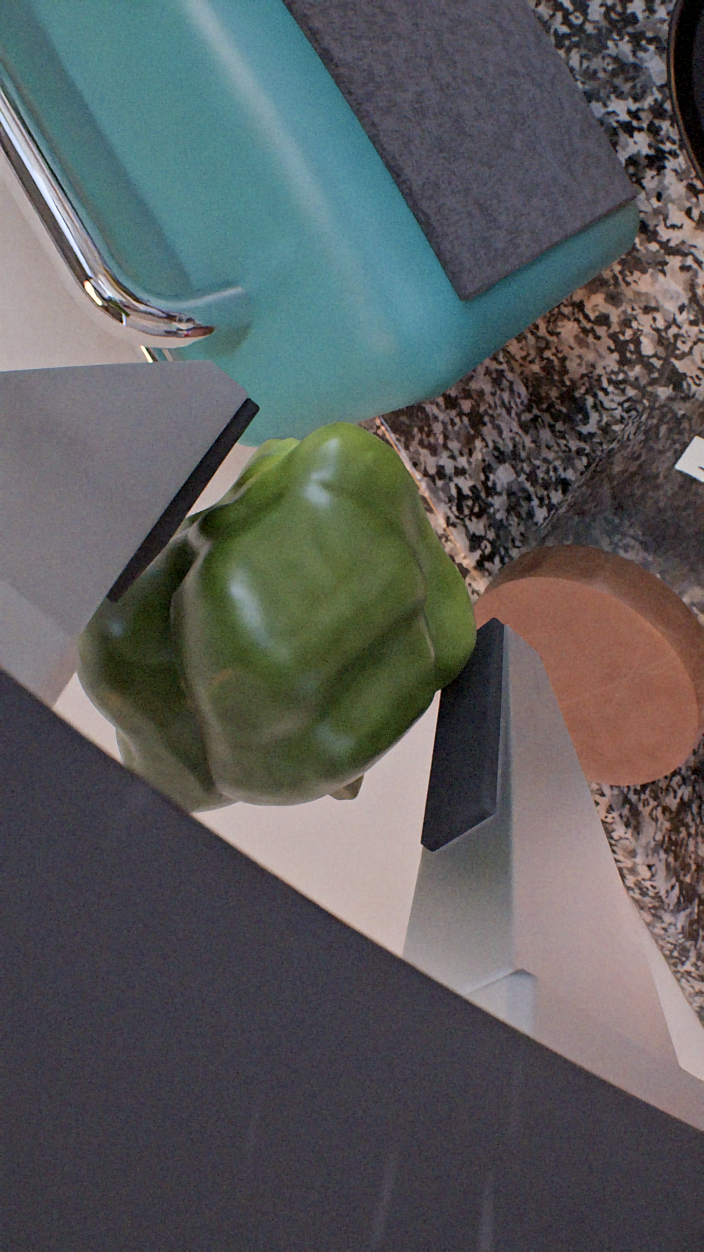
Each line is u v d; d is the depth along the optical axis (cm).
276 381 20.1
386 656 9.1
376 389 19.0
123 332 17.4
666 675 22.4
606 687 24.0
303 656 8.0
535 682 10.5
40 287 24.6
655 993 8.0
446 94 18.2
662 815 36.0
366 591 8.4
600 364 32.0
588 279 23.3
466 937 7.5
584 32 23.6
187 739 9.0
